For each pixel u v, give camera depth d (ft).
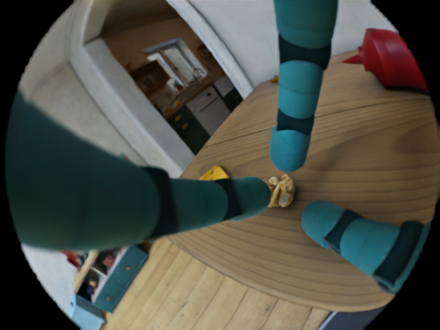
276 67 1.511
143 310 2.649
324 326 0.671
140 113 3.987
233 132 0.935
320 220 0.195
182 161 4.838
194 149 5.851
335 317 0.686
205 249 0.385
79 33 2.114
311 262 0.213
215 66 9.989
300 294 0.178
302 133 0.216
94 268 3.116
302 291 0.180
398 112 0.251
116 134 5.459
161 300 2.792
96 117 4.847
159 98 6.940
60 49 2.401
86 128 4.544
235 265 0.300
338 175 0.306
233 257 0.320
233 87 7.762
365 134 0.317
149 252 4.713
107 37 4.763
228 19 1.288
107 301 2.874
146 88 6.468
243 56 1.590
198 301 2.429
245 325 1.619
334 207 0.196
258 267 0.268
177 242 0.473
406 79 0.192
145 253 4.438
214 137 1.086
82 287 2.805
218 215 0.175
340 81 0.610
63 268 2.768
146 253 4.511
